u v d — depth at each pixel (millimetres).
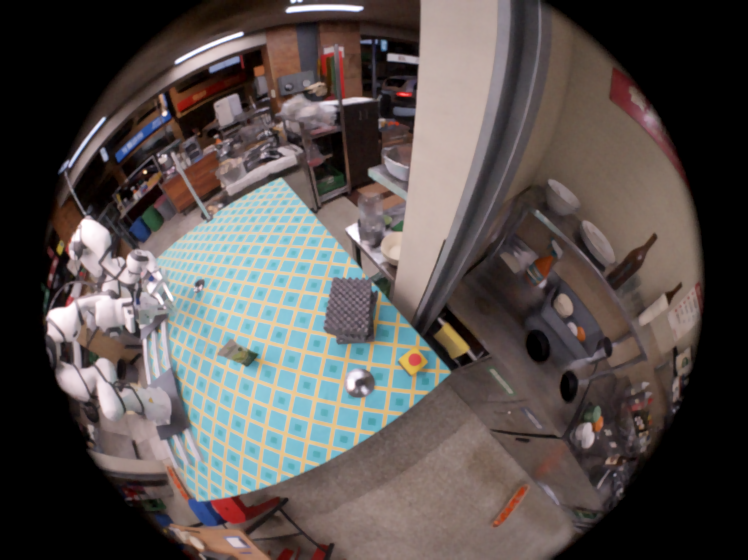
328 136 1811
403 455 1105
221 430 498
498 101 182
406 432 1203
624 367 331
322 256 915
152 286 502
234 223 1084
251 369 644
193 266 915
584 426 387
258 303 791
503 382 732
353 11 1115
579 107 263
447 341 855
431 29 140
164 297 763
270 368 651
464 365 991
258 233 1018
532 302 799
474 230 452
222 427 506
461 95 221
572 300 719
